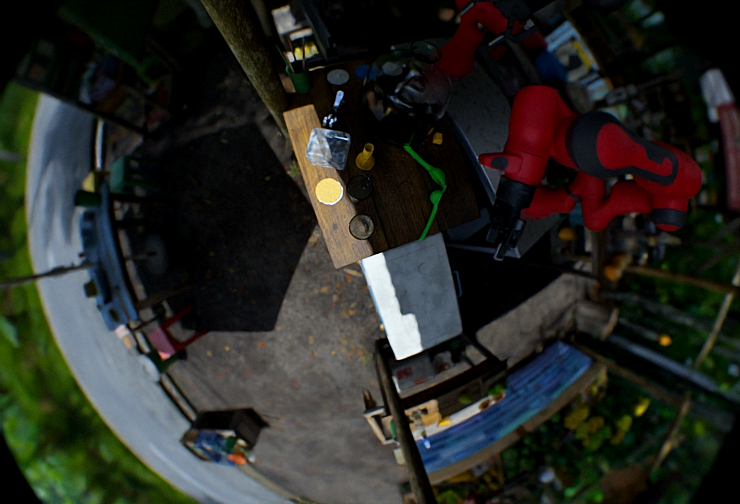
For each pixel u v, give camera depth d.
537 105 0.178
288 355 1.600
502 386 0.895
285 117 0.518
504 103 0.642
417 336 0.916
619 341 1.446
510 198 0.290
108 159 0.968
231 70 1.095
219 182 1.301
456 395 0.978
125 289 0.671
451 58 0.520
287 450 1.840
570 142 0.155
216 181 1.295
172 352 1.041
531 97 0.178
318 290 1.535
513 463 1.079
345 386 1.715
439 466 1.323
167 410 1.507
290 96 0.504
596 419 0.758
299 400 1.697
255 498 2.066
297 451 1.855
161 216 1.256
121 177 0.761
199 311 1.445
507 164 0.258
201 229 1.341
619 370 0.984
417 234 0.627
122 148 0.961
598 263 0.890
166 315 1.401
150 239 1.166
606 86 0.672
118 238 0.688
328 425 1.796
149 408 1.474
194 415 1.567
